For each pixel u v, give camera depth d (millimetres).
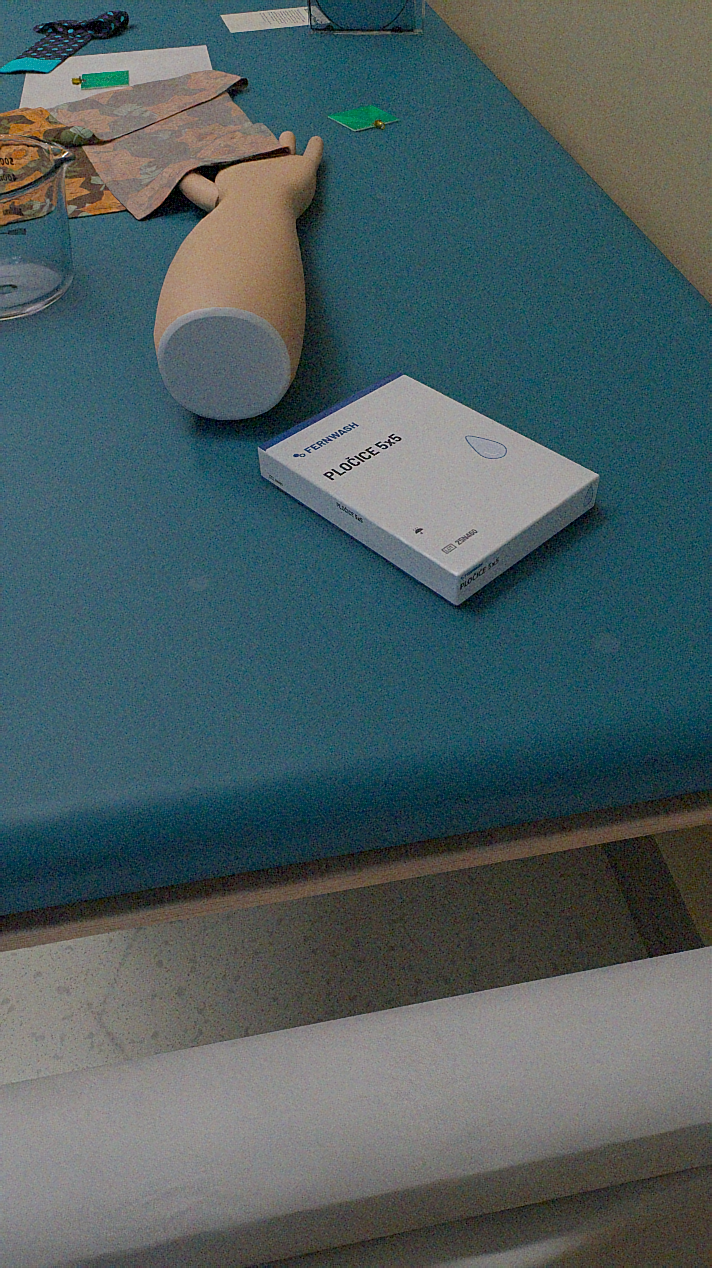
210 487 525
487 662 428
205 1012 1025
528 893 1112
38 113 948
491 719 405
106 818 381
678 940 1009
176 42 1138
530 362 606
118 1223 370
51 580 475
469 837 434
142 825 381
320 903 1111
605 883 1118
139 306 675
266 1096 392
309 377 602
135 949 1078
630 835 444
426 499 476
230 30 1166
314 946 1074
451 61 1053
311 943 1077
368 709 411
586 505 493
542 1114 390
